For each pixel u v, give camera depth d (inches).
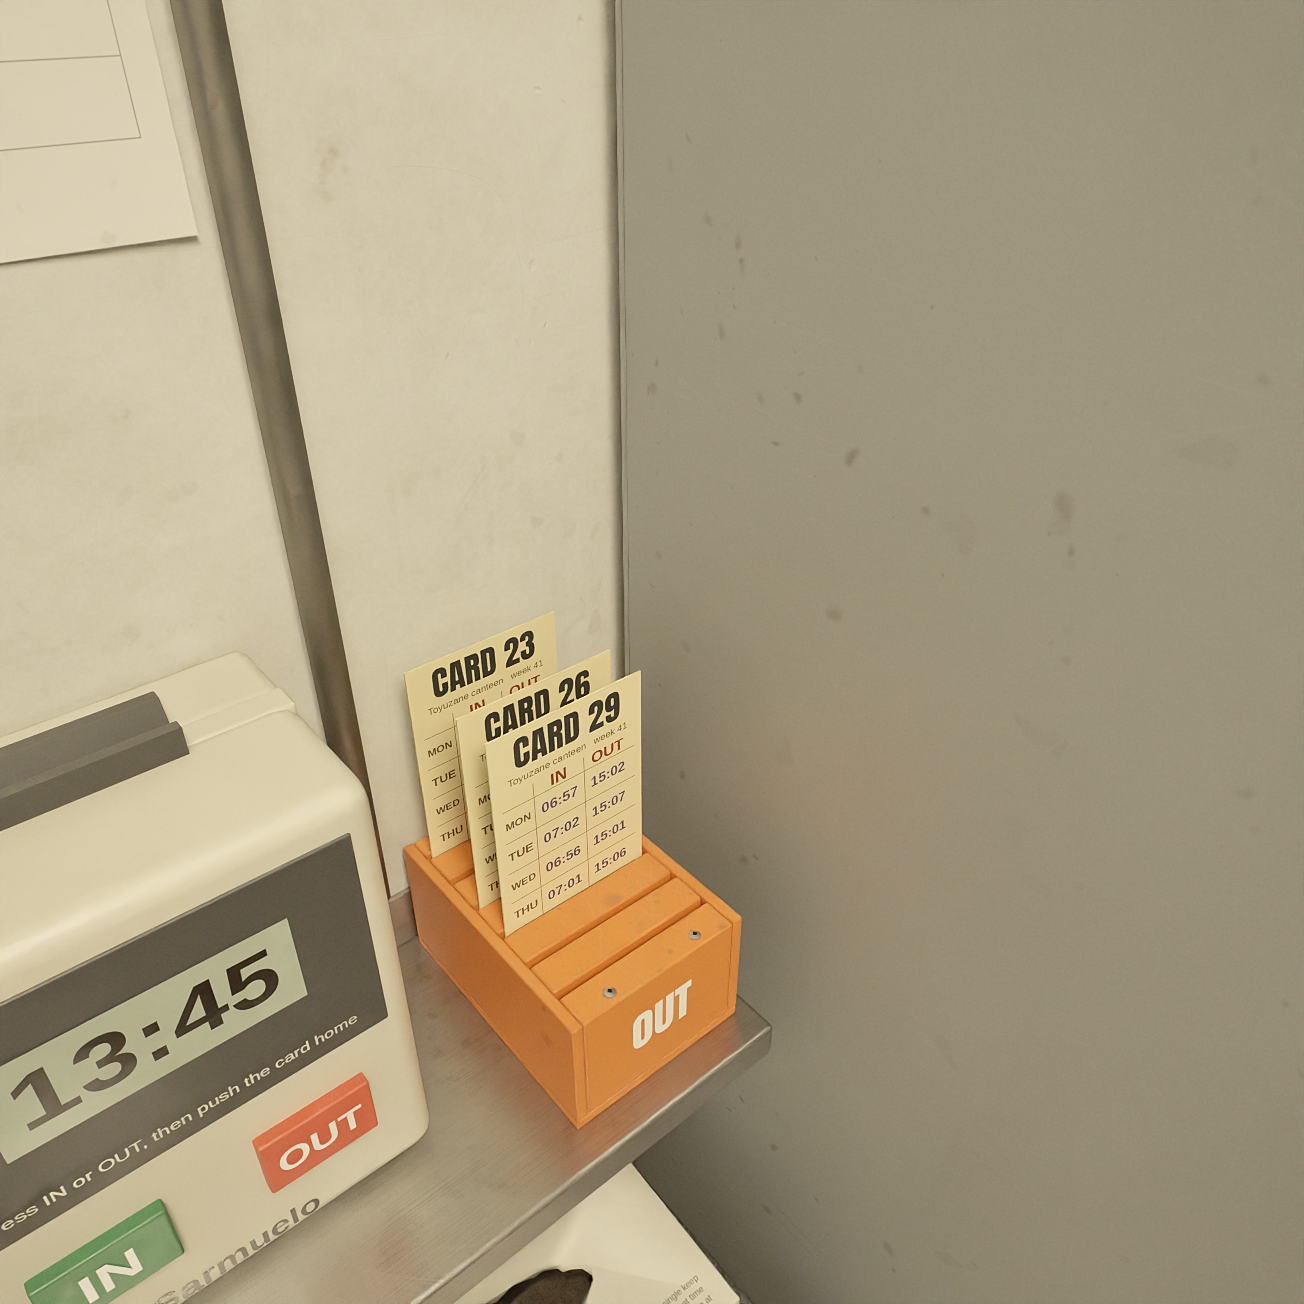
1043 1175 18.16
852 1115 22.21
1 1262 13.75
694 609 20.13
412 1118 18.18
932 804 17.02
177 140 13.65
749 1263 28.98
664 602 20.81
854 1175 23.01
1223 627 12.25
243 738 15.18
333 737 18.52
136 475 15.10
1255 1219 14.97
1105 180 11.48
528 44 16.16
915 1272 22.50
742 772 20.83
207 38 12.72
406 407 17.44
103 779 14.21
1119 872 14.64
